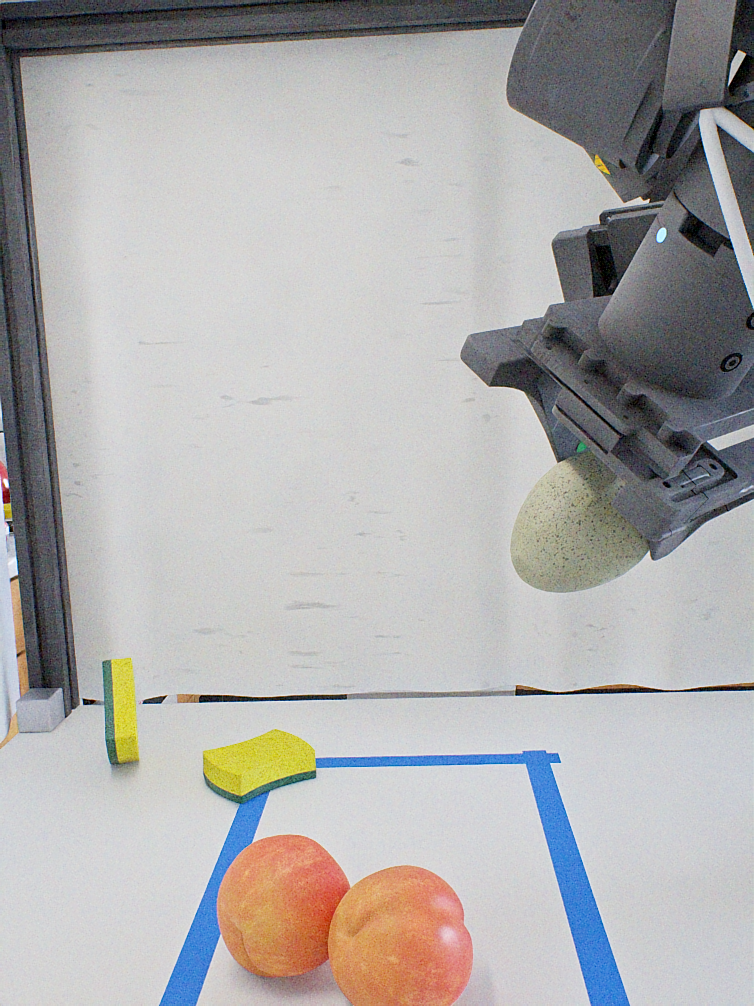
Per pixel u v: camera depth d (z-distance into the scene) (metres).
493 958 0.595
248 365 1.022
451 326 1.008
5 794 0.855
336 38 0.974
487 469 1.038
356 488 1.043
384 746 0.926
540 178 0.985
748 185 0.291
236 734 0.972
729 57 0.275
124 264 1.015
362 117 0.985
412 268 1.002
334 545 1.051
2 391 0.985
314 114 0.984
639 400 0.330
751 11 0.292
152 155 1.000
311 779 0.860
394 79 0.975
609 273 0.527
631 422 0.322
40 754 0.942
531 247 1.000
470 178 0.986
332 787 0.842
